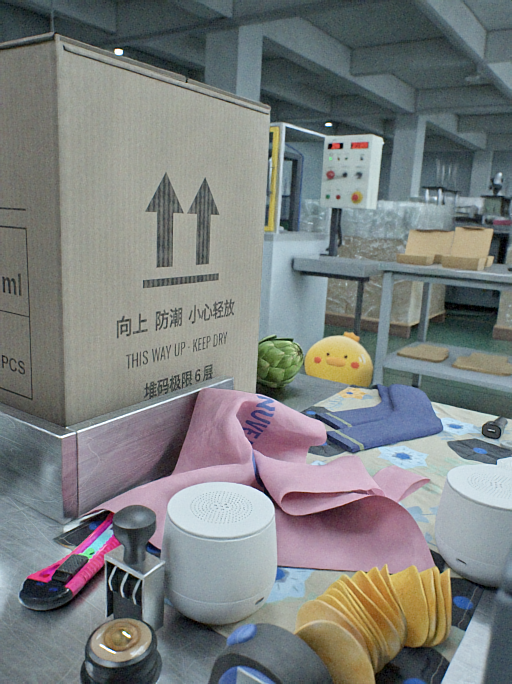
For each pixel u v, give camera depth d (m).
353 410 0.870
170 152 0.612
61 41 0.486
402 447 0.759
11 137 0.534
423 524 0.568
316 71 11.574
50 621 0.412
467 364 2.743
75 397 0.560
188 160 0.637
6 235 0.564
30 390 0.581
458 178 23.305
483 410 2.998
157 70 0.581
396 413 0.848
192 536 0.391
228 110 0.681
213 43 8.977
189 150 0.636
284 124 2.952
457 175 23.309
